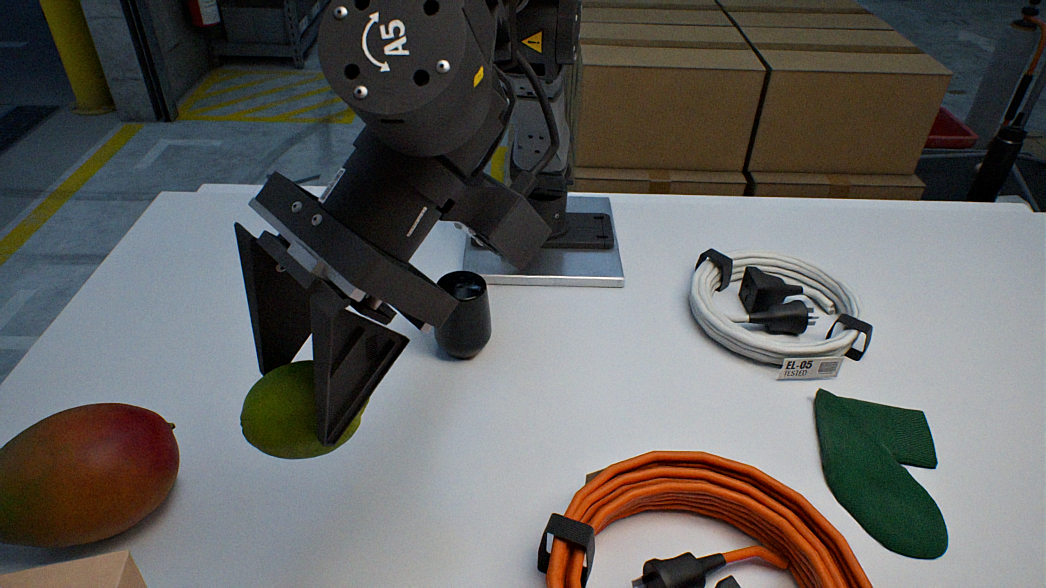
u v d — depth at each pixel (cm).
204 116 298.2
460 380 74.2
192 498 61.8
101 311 81.7
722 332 77.5
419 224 35.8
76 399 70.7
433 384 73.6
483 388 73.3
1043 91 345.3
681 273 90.6
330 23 28.0
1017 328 83.3
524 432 68.7
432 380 74.1
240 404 70.7
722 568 57.7
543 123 72.8
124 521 55.6
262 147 276.6
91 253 216.6
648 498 59.1
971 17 444.5
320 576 56.3
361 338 35.7
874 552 59.2
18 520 52.2
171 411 69.8
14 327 188.6
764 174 167.7
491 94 32.7
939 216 103.6
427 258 91.9
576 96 168.3
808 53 162.1
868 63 157.8
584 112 159.7
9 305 195.8
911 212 104.3
